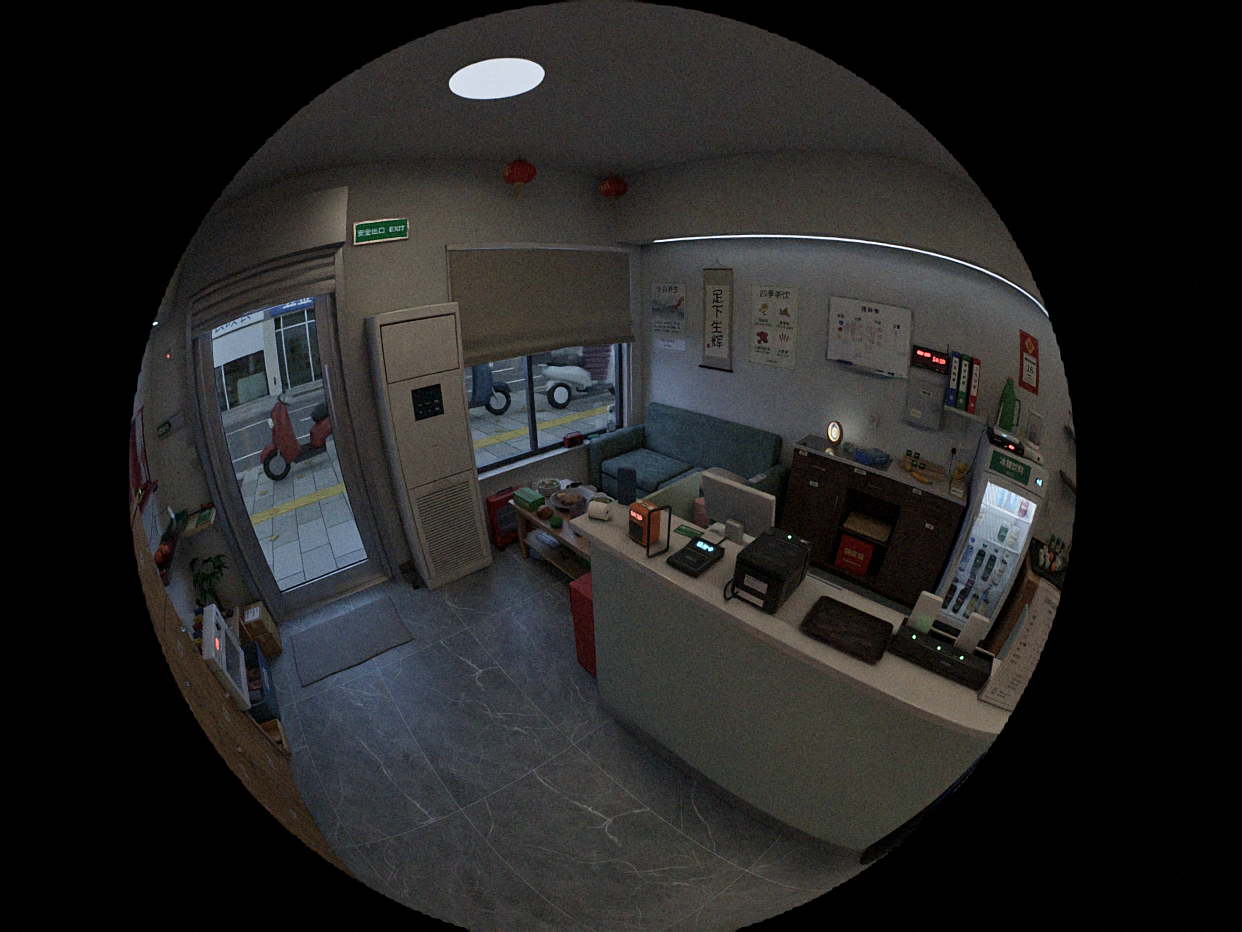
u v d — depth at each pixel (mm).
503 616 2324
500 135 1712
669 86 1170
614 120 1617
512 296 2605
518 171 1963
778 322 2577
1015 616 1157
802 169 1748
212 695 693
